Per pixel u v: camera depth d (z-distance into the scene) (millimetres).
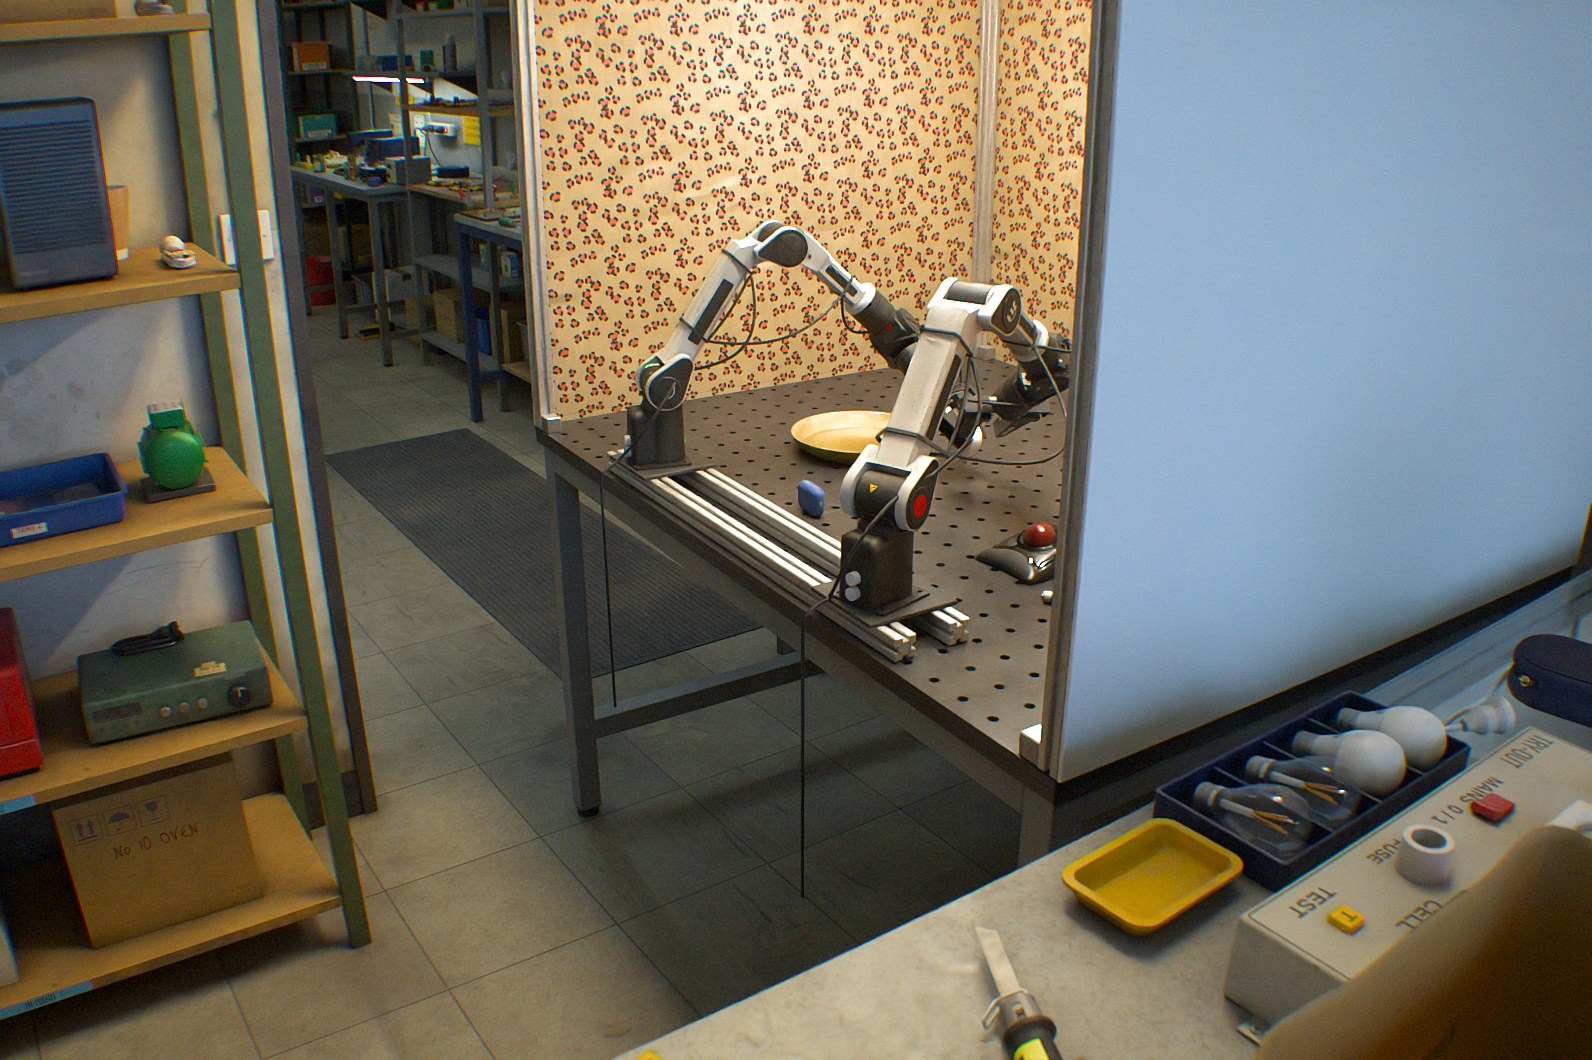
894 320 2061
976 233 2727
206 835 2073
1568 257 1474
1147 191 1056
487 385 5739
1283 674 1405
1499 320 1427
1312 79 1122
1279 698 1426
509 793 2708
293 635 1994
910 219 2638
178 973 2143
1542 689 1201
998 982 853
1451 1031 610
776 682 2779
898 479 1506
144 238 2038
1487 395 1463
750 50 2322
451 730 2948
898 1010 851
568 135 2195
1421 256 1300
